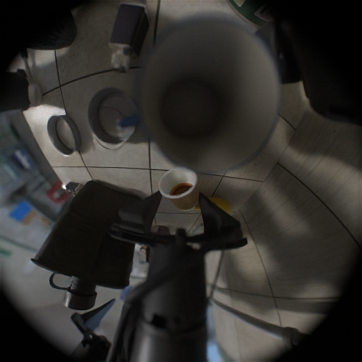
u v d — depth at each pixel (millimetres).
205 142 102
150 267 59
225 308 128
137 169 156
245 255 203
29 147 559
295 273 60
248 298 123
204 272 55
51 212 1203
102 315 63
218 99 82
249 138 55
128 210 85
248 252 196
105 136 106
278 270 94
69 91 53
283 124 90
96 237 98
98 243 95
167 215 270
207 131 112
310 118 57
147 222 104
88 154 125
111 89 62
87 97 67
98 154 128
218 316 176
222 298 212
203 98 83
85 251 77
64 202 1636
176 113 96
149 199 112
